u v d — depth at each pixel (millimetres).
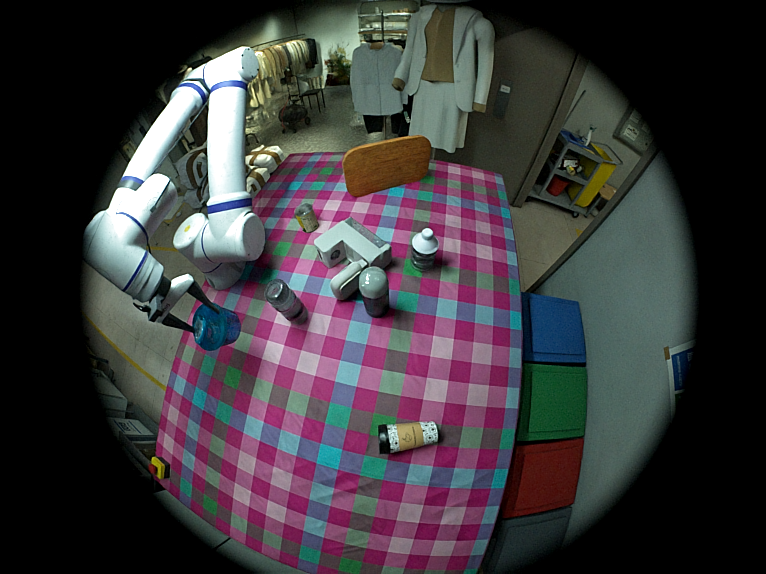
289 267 825
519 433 718
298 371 661
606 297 798
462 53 781
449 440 569
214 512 408
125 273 232
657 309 476
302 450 553
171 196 325
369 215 930
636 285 603
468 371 657
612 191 1872
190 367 645
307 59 3448
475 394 626
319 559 376
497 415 593
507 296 764
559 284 1244
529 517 537
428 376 655
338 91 4146
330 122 3161
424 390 637
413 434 520
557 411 730
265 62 2382
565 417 714
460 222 913
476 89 946
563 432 694
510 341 693
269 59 2440
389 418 603
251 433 565
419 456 551
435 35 725
